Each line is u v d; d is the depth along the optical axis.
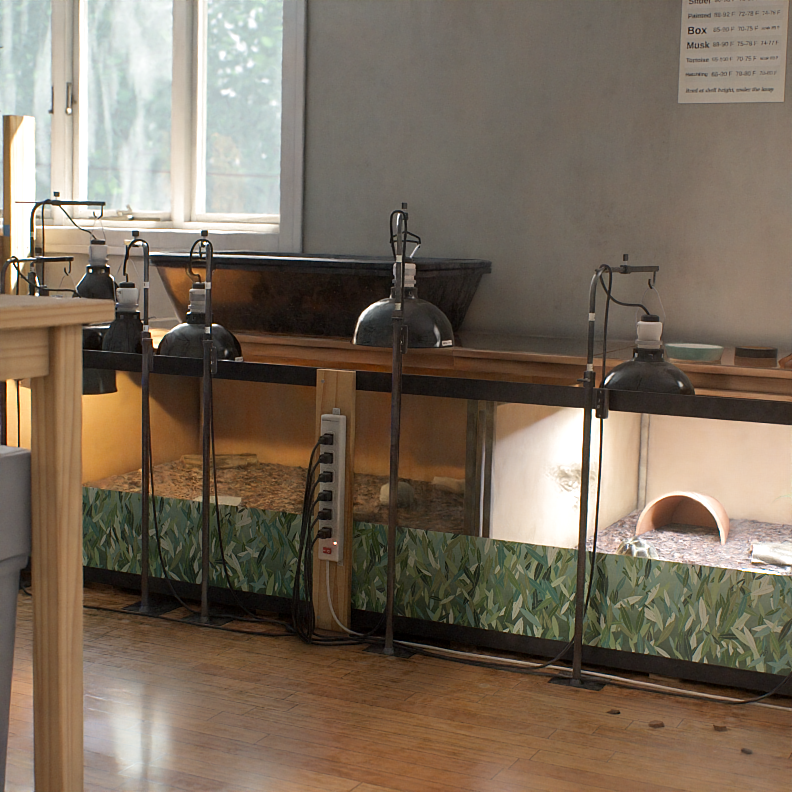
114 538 3.438
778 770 2.407
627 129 4.092
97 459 4.304
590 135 4.142
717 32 3.949
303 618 3.082
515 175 4.256
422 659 2.984
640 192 4.093
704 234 4.023
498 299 4.320
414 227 4.420
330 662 2.947
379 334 3.329
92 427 4.270
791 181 3.902
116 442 4.384
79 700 2.061
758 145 3.932
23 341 1.918
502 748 2.481
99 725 2.543
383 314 3.344
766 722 2.645
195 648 3.020
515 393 2.940
